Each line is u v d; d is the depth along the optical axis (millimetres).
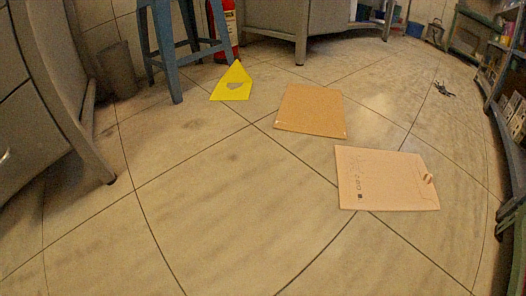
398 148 520
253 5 997
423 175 427
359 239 339
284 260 322
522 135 310
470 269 219
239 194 431
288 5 828
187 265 310
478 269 209
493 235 251
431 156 489
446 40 2089
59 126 271
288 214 393
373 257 307
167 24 540
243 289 282
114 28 686
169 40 576
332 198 415
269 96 734
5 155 149
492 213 298
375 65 1039
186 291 272
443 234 307
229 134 580
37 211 331
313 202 411
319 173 469
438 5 1846
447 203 364
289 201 415
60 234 303
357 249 325
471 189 377
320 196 421
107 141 575
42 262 225
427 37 2176
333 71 923
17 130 181
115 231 344
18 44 124
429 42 2375
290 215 391
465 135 561
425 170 438
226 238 356
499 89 570
